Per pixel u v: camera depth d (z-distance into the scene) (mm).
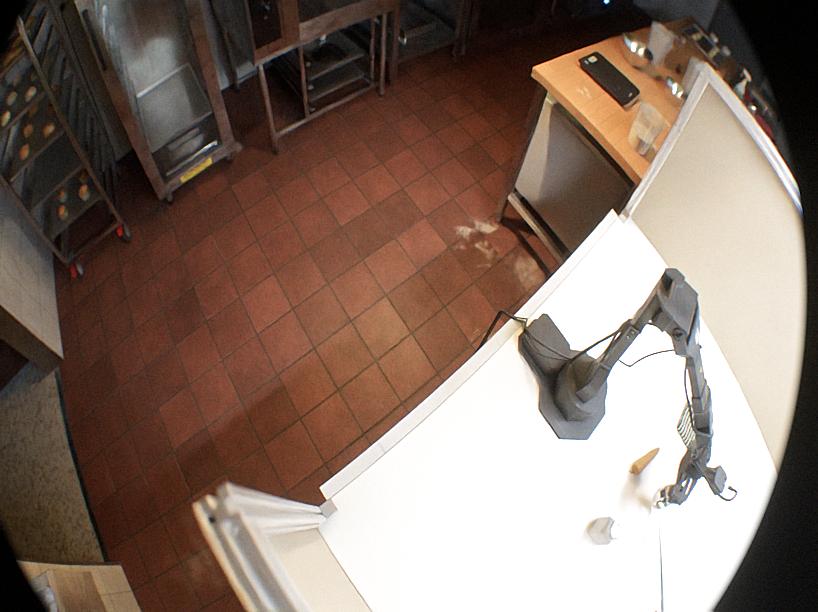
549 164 1715
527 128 1536
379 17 2446
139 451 1490
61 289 1812
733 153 669
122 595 1110
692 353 487
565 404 831
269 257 1925
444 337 1778
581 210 1666
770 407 741
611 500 773
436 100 2451
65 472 1384
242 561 237
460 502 789
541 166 1770
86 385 1591
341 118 2349
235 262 1910
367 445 1573
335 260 1927
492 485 804
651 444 825
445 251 1964
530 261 1958
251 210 2044
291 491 1481
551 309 986
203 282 1859
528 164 1844
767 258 660
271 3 1458
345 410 1632
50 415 1495
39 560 726
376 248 1960
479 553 740
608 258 1062
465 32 2507
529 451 835
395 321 1804
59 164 1470
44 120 1318
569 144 1543
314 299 1838
